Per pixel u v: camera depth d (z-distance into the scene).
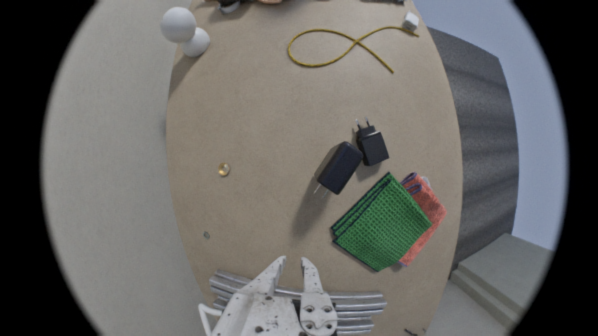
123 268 0.152
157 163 0.311
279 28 0.244
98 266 0.100
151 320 0.155
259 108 0.250
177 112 0.255
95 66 0.103
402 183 0.225
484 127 1.003
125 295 0.129
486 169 1.014
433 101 0.239
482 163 1.015
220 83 0.250
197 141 0.254
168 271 0.271
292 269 0.256
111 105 0.164
